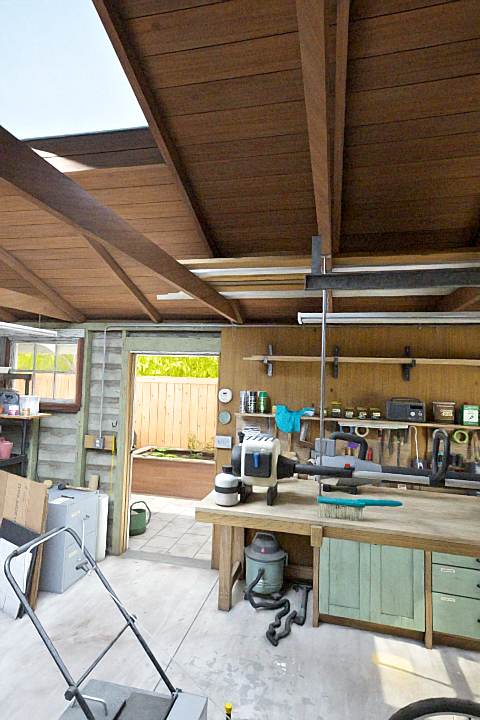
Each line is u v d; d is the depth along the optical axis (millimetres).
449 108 1883
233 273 2653
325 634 2995
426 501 1690
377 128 2003
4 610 3179
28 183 1251
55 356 4476
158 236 2969
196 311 4027
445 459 1414
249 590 3210
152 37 1733
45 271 3617
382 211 2509
